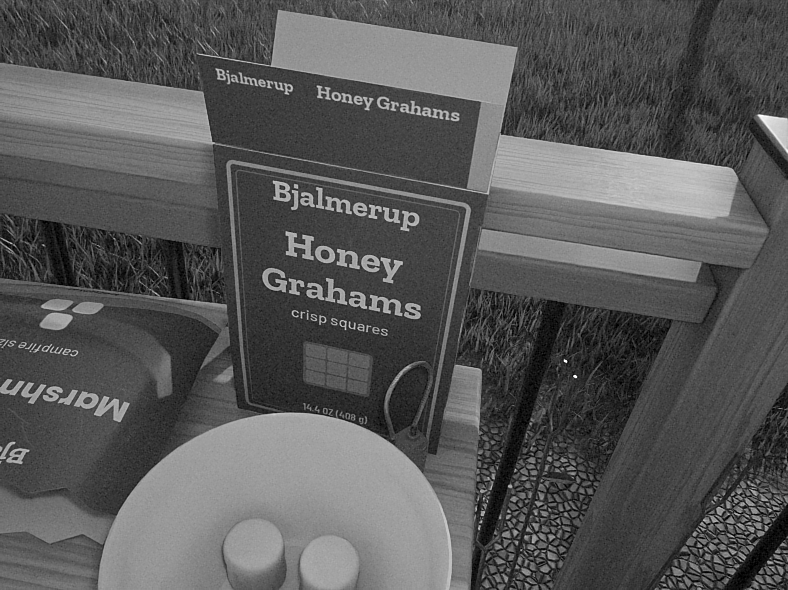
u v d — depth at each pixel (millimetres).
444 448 434
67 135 433
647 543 621
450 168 305
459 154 298
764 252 423
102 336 421
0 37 3142
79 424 366
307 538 359
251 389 431
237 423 341
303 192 332
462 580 362
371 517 343
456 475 418
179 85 2963
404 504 331
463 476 418
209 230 495
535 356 541
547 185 423
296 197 335
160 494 316
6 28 3403
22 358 395
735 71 3964
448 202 318
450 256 336
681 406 512
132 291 1794
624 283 471
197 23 3641
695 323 499
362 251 346
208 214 487
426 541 312
